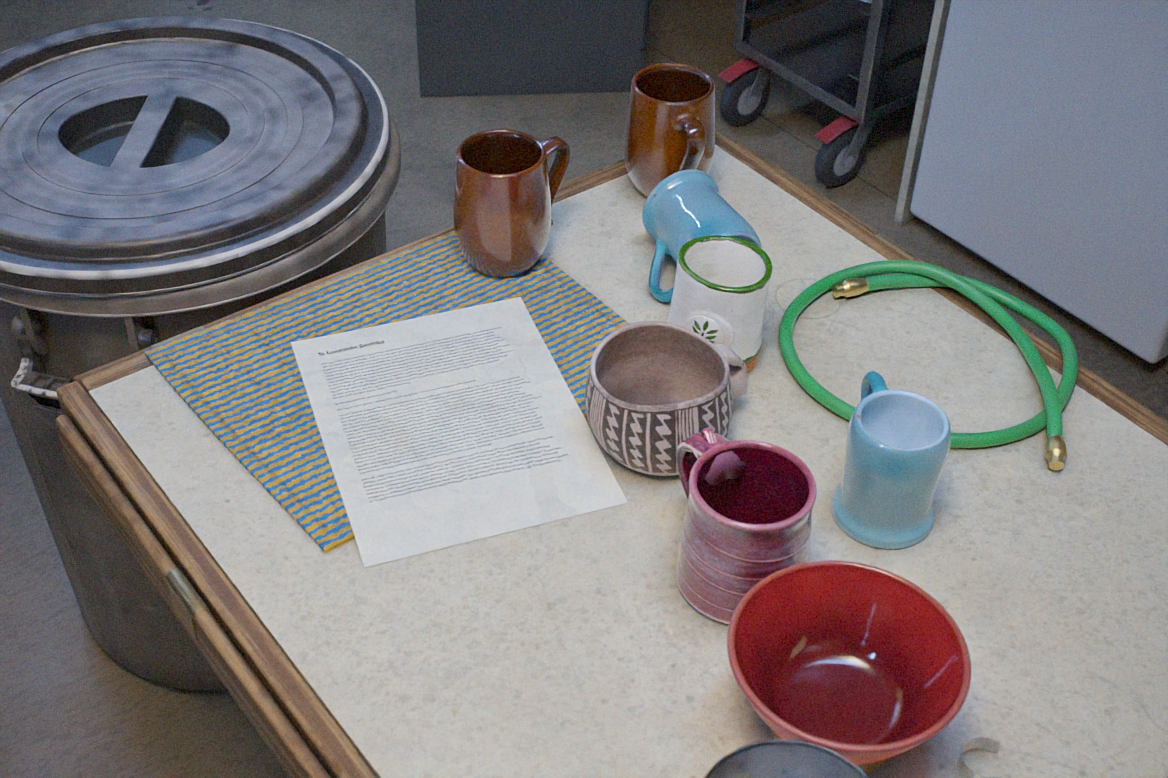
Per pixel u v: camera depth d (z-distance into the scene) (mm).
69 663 2001
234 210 1489
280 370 1306
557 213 1504
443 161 2954
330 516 1174
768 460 1105
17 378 1522
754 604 1015
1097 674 1076
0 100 1673
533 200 1354
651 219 1425
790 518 1042
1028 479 1227
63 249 1445
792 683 1029
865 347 1352
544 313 1374
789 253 1460
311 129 1639
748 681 978
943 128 2619
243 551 1150
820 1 3507
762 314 1290
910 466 1108
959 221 2676
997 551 1165
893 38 2996
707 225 1363
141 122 1643
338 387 1290
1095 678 1073
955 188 2652
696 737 1028
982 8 2445
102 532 1745
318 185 1537
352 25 3374
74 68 1727
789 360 1319
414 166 2938
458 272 1419
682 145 1464
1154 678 1074
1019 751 1024
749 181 1555
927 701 990
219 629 1100
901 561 1155
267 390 1286
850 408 1269
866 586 1036
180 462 1223
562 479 1216
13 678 1981
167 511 1181
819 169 2848
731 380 1250
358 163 1587
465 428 1253
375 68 3228
